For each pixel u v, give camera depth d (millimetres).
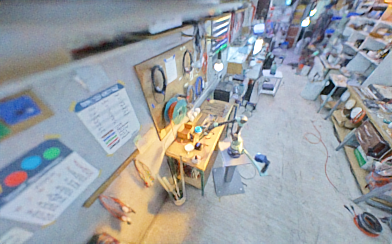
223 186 2068
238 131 1362
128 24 173
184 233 1670
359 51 3031
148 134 1223
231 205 1887
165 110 1274
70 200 753
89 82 686
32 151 562
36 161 582
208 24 1762
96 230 974
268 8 4988
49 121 588
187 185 2103
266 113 3378
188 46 1425
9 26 97
